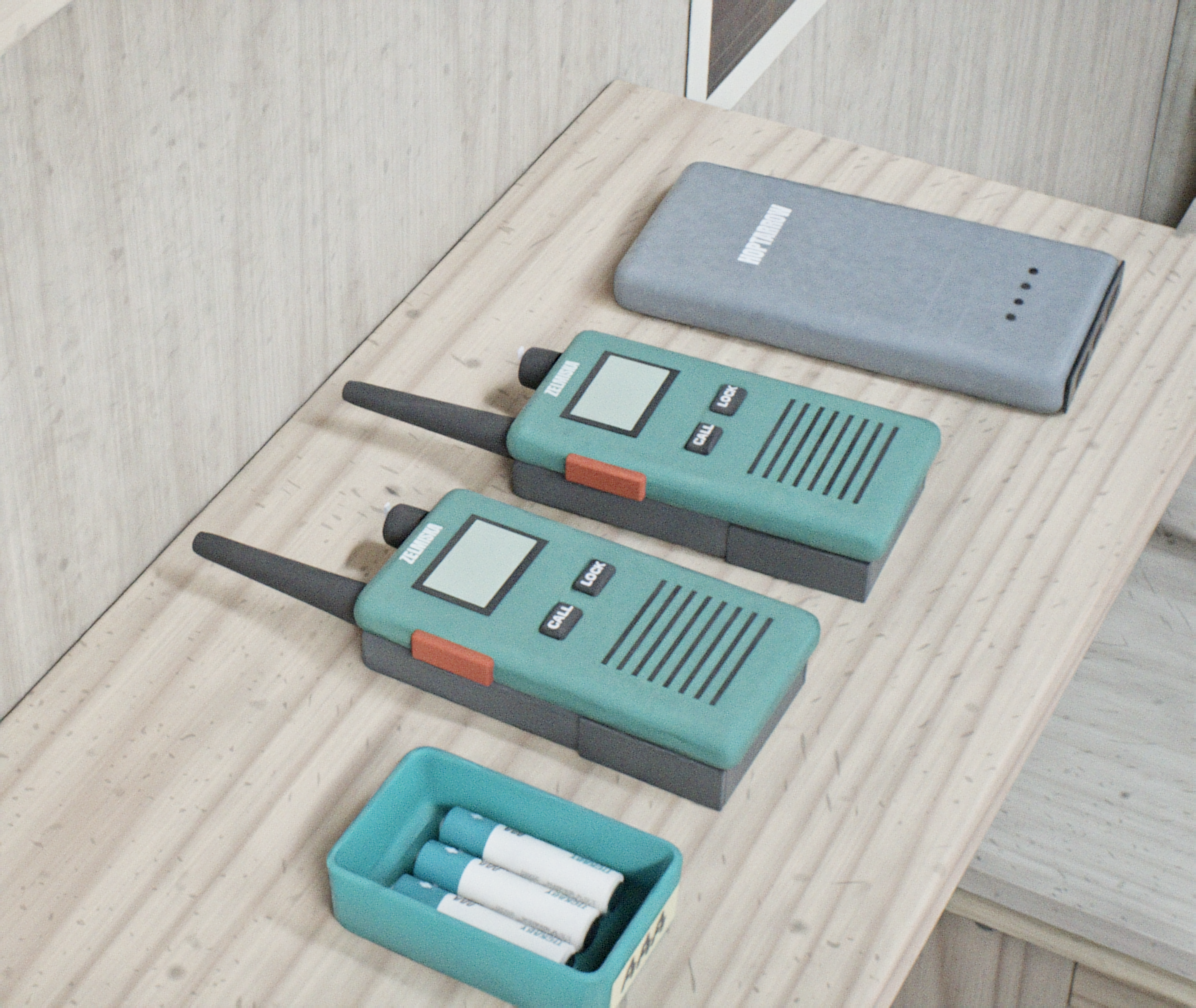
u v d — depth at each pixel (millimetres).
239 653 715
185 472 750
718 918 637
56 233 658
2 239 639
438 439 781
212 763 684
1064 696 1378
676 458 730
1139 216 1768
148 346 712
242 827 667
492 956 610
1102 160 1626
